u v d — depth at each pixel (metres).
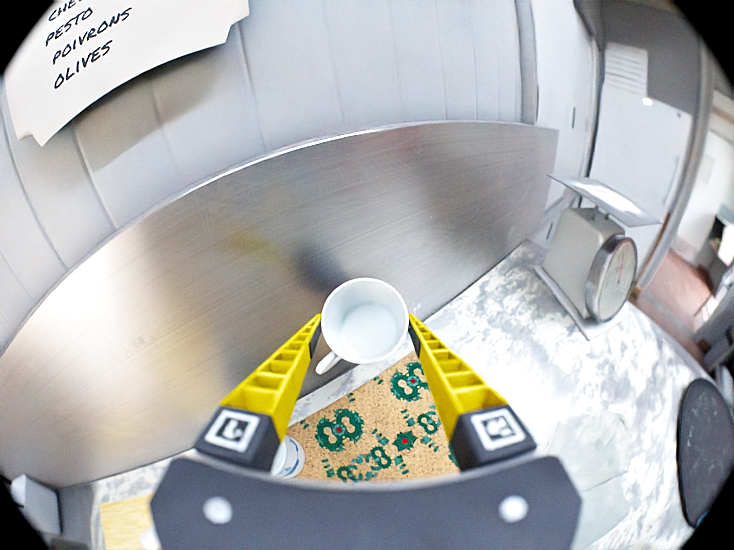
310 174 0.154
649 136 0.412
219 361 0.190
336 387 0.304
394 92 0.189
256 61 0.113
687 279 0.944
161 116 0.098
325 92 0.159
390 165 0.187
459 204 0.270
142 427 0.158
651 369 0.172
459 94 0.227
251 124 0.144
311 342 0.134
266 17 0.091
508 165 0.293
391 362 0.325
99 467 0.117
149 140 0.101
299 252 0.184
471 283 0.418
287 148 0.148
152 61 0.060
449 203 0.258
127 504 0.109
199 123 0.119
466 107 0.245
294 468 0.196
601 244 0.239
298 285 0.201
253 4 0.077
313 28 0.114
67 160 0.056
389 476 0.201
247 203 0.140
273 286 0.186
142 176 0.111
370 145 0.166
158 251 0.115
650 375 0.167
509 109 0.292
